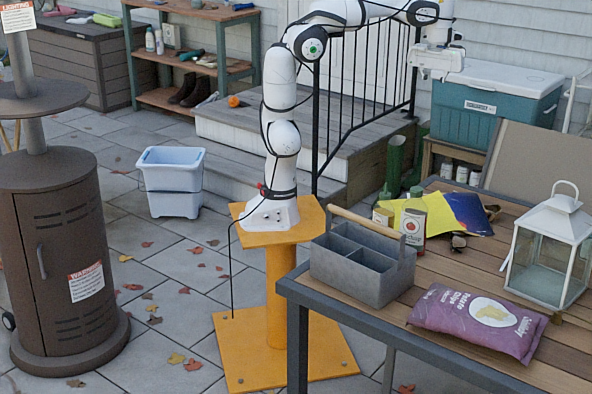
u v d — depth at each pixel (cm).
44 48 534.5
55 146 242.8
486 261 189.6
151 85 545.5
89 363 251.7
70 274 237.2
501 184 235.1
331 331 274.3
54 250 230.7
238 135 403.5
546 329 161.7
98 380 248.7
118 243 339.1
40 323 243.2
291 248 244.5
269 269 248.9
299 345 186.3
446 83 347.7
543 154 226.5
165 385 246.7
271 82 215.7
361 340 271.5
